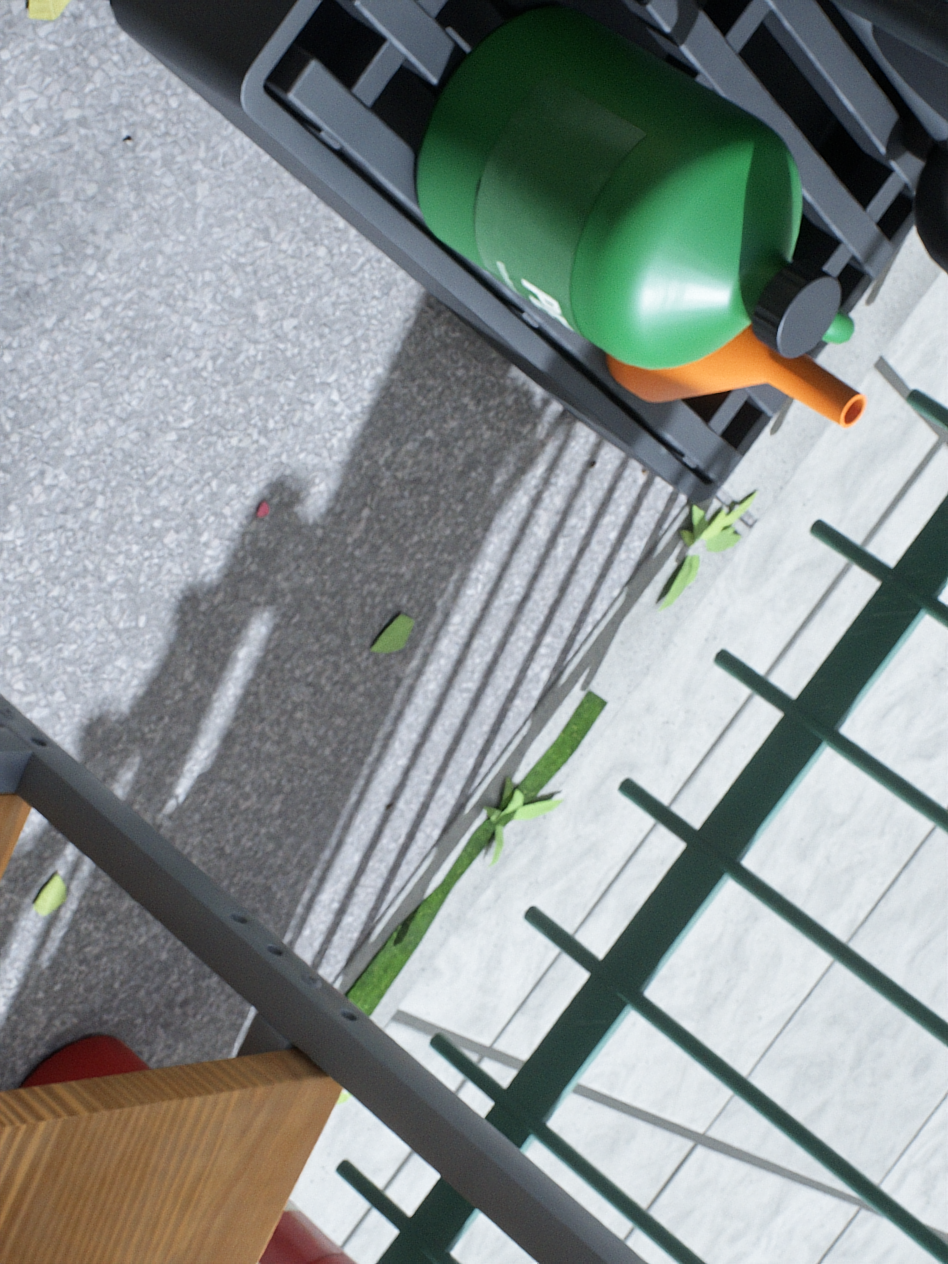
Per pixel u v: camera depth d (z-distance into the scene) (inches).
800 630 96.91
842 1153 123.62
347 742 82.64
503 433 79.76
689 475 78.81
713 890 86.31
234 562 74.87
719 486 80.14
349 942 88.41
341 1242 97.96
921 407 87.33
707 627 92.58
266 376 71.81
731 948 105.96
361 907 87.81
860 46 79.90
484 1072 88.08
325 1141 93.61
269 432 73.04
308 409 73.58
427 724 84.91
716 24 69.07
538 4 63.57
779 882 105.72
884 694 103.36
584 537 85.22
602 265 60.48
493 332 70.95
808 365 70.70
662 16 66.68
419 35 61.53
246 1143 52.01
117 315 67.13
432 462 78.29
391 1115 51.59
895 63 67.29
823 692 86.39
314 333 72.17
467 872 90.55
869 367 90.62
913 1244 135.66
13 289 64.48
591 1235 49.49
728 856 86.36
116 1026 82.45
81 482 69.34
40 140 62.67
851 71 72.92
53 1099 48.05
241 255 68.87
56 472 68.57
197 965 83.55
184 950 82.71
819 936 84.44
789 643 96.88
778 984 110.32
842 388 70.19
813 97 79.69
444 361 76.29
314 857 84.64
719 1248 120.29
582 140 60.79
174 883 54.52
